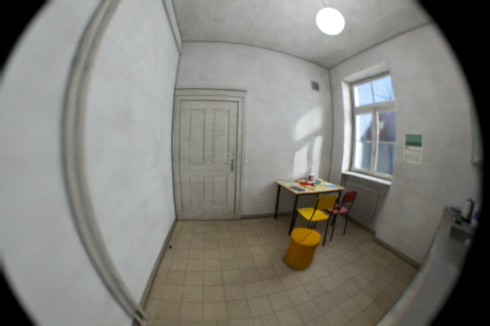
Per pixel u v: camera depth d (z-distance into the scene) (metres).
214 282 1.156
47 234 0.203
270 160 2.449
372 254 1.171
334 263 1.250
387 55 0.880
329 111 2.467
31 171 0.166
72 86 0.281
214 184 2.382
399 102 0.983
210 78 2.056
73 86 0.284
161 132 1.640
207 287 1.085
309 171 2.614
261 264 1.425
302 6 0.915
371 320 0.386
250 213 2.571
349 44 1.304
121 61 0.599
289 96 2.296
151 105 1.246
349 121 2.201
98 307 0.309
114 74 0.578
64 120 0.308
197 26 1.485
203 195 2.397
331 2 0.677
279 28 1.463
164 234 1.665
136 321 0.539
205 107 2.138
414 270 0.537
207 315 0.777
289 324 0.655
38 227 0.168
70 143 0.333
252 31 1.622
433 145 0.570
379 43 0.906
